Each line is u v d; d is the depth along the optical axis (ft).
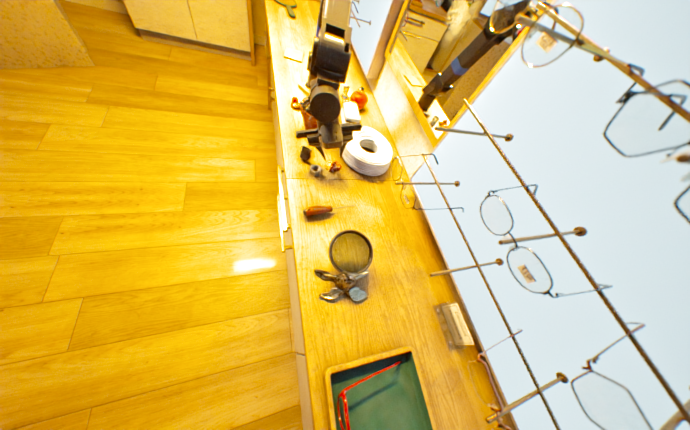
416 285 1.819
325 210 1.830
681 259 0.777
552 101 1.094
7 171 3.416
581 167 1.008
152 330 3.020
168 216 3.803
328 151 2.280
